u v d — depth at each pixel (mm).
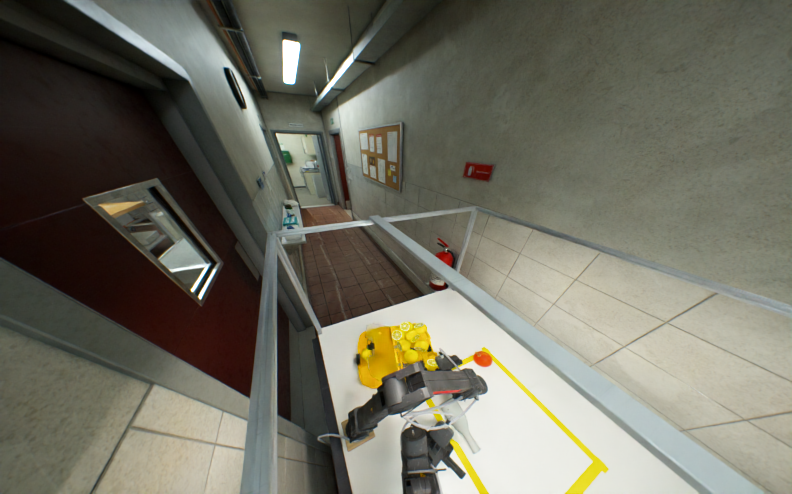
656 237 572
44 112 374
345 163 3615
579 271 767
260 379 233
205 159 855
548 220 818
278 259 1310
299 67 2521
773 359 464
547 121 724
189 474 279
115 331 241
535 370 842
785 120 384
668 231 549
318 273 2626
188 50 859
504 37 769
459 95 1028
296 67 2523
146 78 611
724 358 525
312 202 5771
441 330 1015
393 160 1864
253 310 1007
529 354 907
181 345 511
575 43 605
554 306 896
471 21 864
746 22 390
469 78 950
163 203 652
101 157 459
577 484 558
